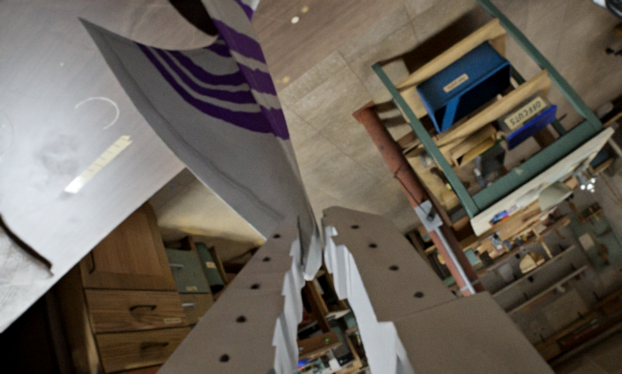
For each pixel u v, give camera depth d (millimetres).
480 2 1439
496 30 1441
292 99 1563
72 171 301
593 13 1969
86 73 231
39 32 190
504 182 1264
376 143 1797
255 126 165
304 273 108
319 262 111
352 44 1425
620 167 3886
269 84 129
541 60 1278
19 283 366
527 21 1765
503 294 4508
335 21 294
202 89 207
